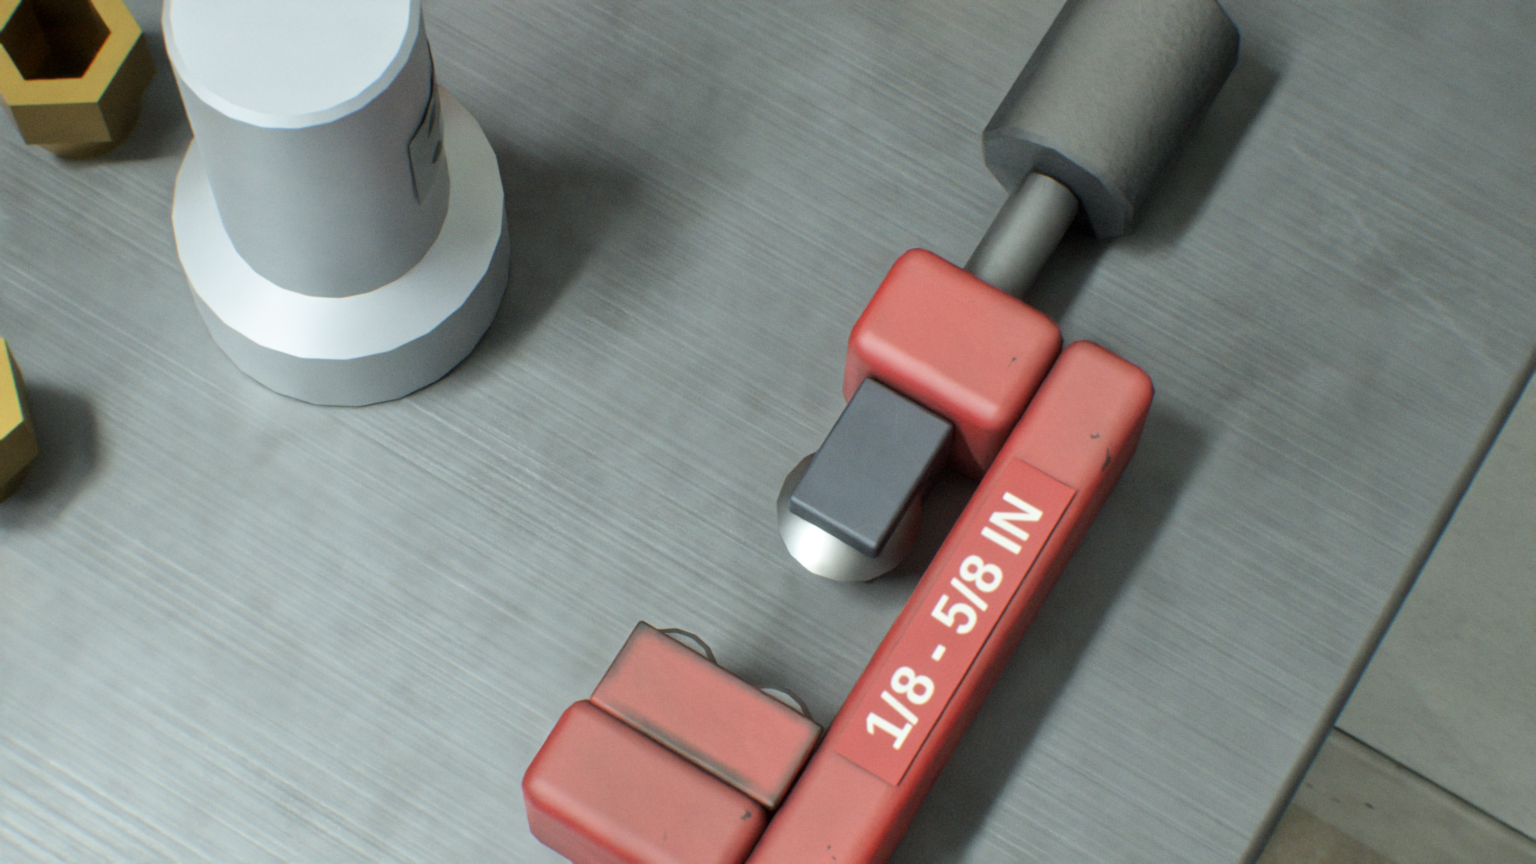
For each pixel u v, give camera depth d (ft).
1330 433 1.392
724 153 1.431
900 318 1.330
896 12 1.453
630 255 1.416
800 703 1.287
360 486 1.383
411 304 1.344
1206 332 1.406
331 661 1.359
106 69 1.374
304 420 1.392
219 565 1.372
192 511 1.379
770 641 1.362
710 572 1.371
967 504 1.313
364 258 1.309
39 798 1.340
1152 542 1.376
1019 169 1.390
